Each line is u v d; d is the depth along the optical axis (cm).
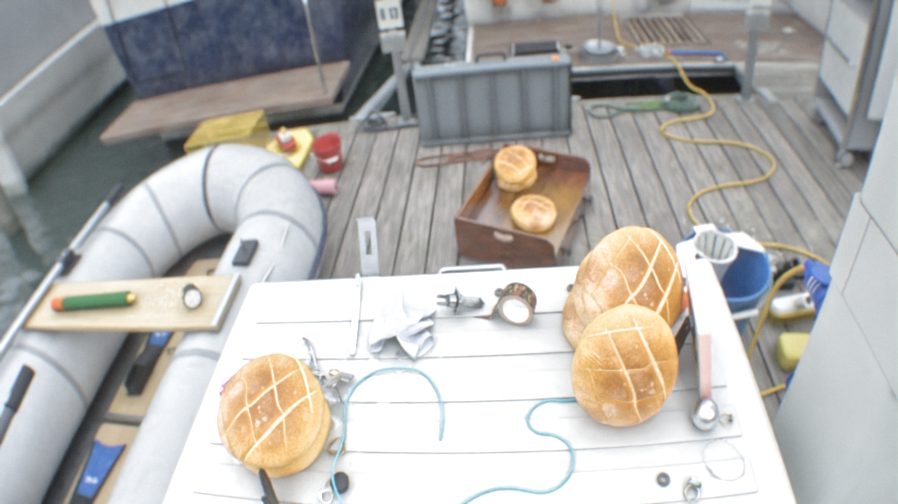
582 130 252.4
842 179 198.6
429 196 229.7
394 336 95.8
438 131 257.3
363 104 420.3
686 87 372.1
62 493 141.7
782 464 66.5
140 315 142.9
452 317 97.5
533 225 184.7
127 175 404.6
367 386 88.4
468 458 76.6
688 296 78.7
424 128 257.0
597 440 74.9
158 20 361.7
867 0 187.5
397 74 268.1
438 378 87.7
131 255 186.2
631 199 208.7
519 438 77.4
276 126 408.1
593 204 209.7
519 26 370.4
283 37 365.8
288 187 187.1
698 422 71.2
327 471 78.0
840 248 63.7
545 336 90.7
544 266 180.3
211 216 206.1
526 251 180.7
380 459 78.4
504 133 254.6
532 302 90.7
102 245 180.1
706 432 72.3
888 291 52.9
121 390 169.6
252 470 77.0
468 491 72.4
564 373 84.5
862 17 174.3
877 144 54.0
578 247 192.8
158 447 111.5
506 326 94.1
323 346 96.3
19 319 145.9
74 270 169.5
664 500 66.4
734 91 360.3
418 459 77.6
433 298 101.3
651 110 257.3
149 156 423.0
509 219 193.9
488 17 381.7
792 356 136.0
